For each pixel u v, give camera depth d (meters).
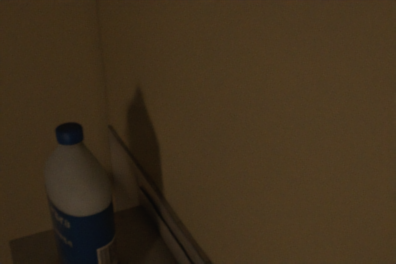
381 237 0.328
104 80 1.013
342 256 0.373
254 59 0.435
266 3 0.399
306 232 0.414
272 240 0.473
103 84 1.023
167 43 0.628
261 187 0.472
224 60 0.489
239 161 0.505
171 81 0.643
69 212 0.589
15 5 0.881
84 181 0.586
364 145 0.325
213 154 0.564
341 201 0.361
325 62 0.345
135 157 0.905
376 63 0.300
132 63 0.796
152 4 0.650
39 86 0.962
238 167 0.510
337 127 0.347
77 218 0.588
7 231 1.062
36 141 1.007
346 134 0.340
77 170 0.589
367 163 0.326
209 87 0.536
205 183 0.606
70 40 0.953
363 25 0.304
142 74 0.757
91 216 0.591
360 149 0.330
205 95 0.550
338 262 0.380
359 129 0.327
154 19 0.655
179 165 0.683
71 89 0.995
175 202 0.735
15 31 0.900
